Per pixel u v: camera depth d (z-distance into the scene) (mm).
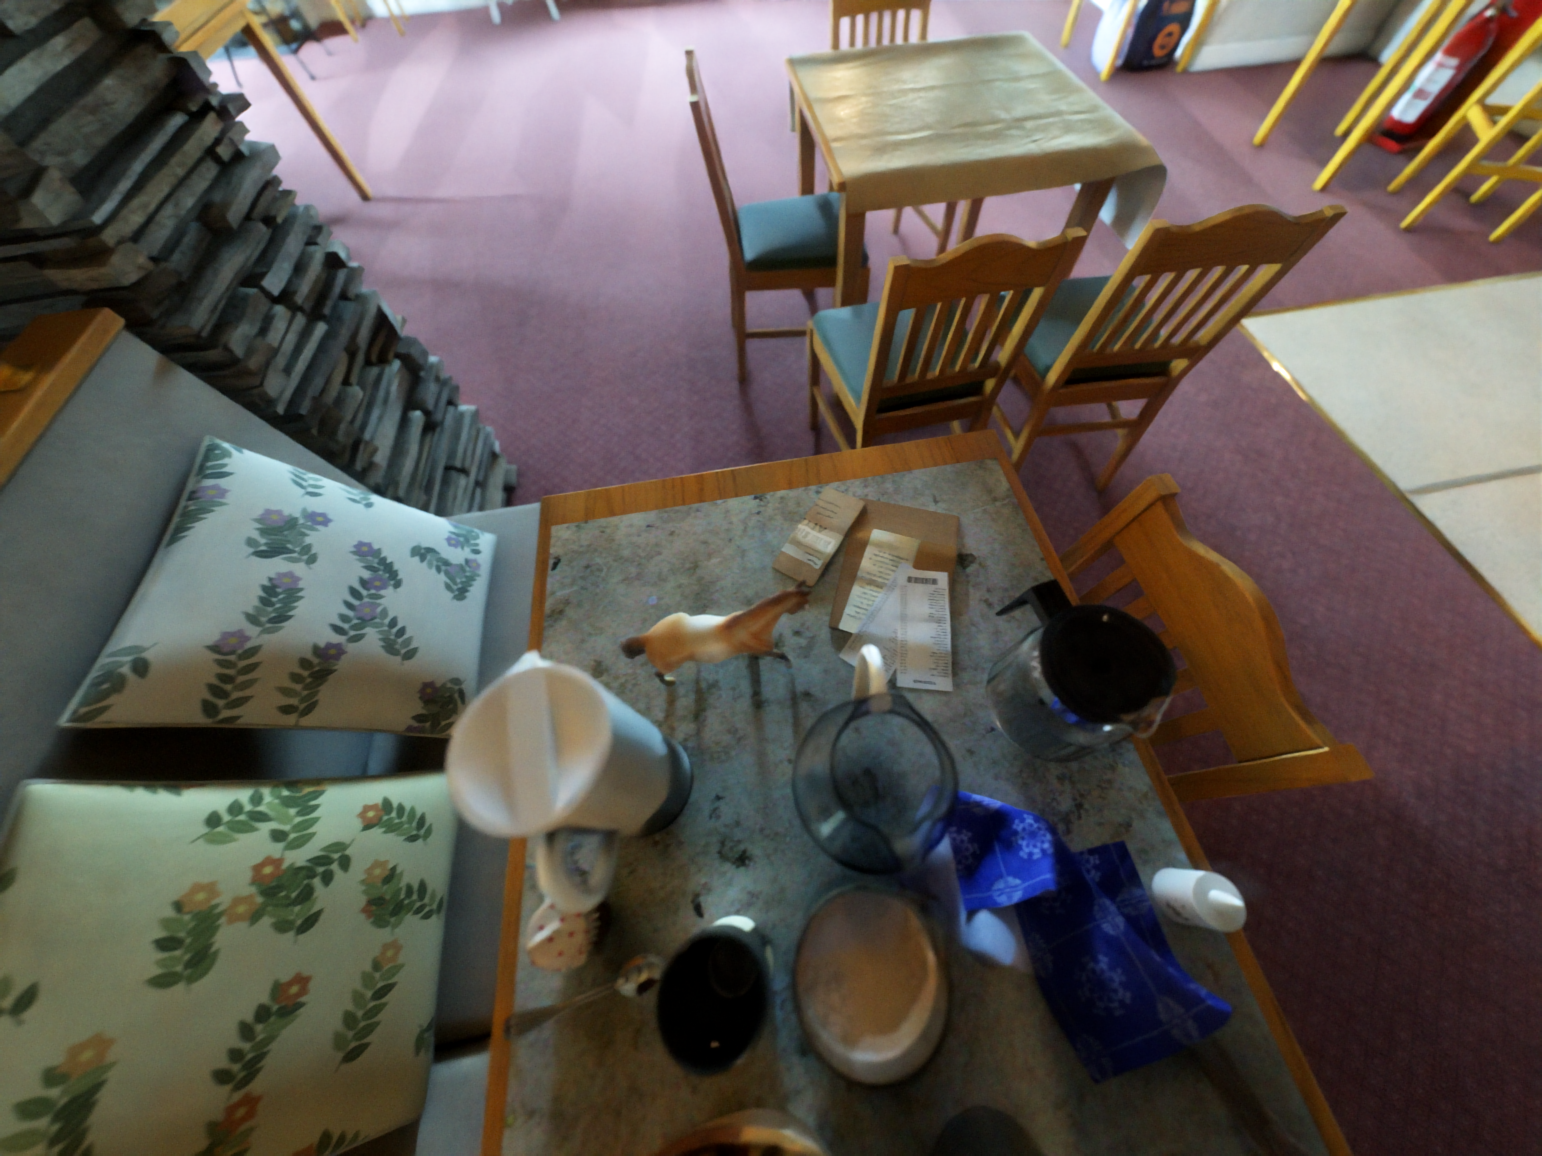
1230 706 554
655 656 511
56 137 654
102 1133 452
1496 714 1274
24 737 536
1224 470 1669
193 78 854
